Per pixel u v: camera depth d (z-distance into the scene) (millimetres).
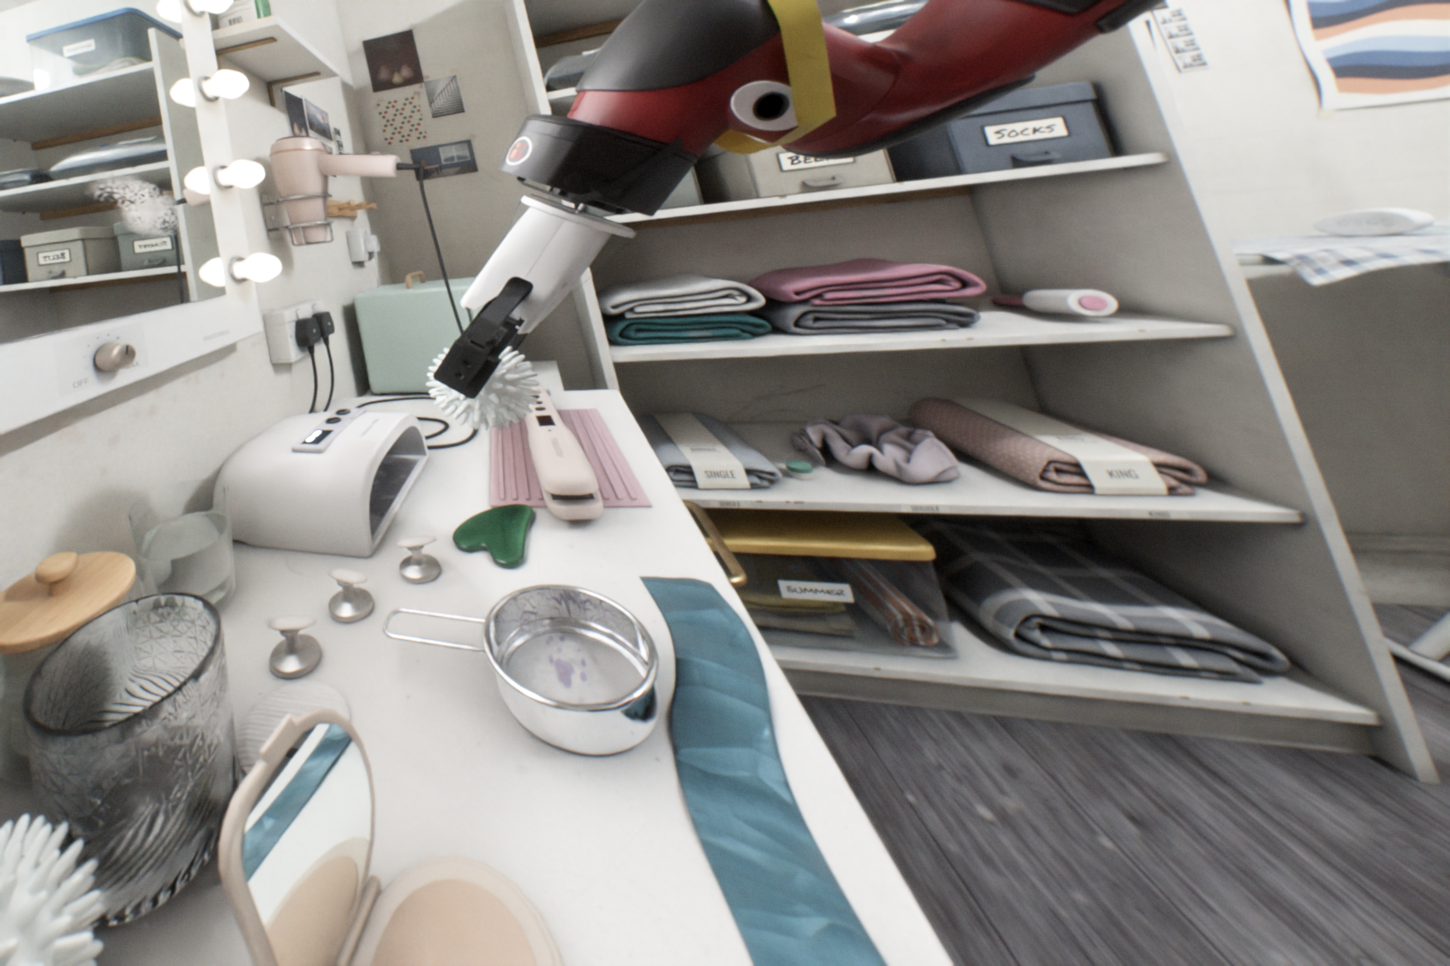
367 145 1492
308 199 776
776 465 982
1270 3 995
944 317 869
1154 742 732
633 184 295
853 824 204
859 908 180
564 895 192
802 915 178
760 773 225
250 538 450
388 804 230
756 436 1114
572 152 287
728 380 1212
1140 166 793
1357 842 605
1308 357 957
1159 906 571
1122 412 901
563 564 379
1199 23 1021
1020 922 571
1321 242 810
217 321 556
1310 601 716
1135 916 566
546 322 1331
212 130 633
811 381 1167
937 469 851
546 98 994
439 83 1439
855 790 715
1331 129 964
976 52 274
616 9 1240
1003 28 267
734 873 192
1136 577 857
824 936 172
